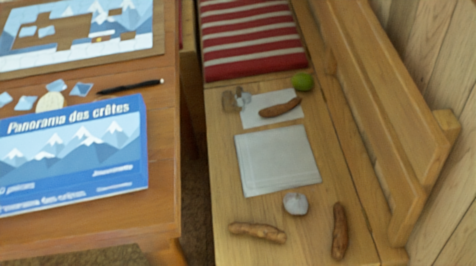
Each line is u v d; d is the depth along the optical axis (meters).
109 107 0.790
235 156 1.109
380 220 0.946
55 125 0.773
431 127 0.606
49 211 0.707
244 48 1.353
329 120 1.160
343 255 0.879
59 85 0.923
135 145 0.720
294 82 1.219
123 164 0.695
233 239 0.951
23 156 0.729
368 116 0.869
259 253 0.922
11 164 0.719
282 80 1.288
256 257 0.917
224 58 1.330
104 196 0.714
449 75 0.621
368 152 1.071
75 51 0.996
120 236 0.684
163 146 0.778
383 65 0.744
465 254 0.647
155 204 0.695
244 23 1.449
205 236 1.465
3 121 0.794
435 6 0.634
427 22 0.665
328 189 1.013
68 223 0.687
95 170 0.692
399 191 0.751
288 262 0.902
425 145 0.619
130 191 0.716
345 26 1.001
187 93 1.616
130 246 1.468
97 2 1.137
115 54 0.976
